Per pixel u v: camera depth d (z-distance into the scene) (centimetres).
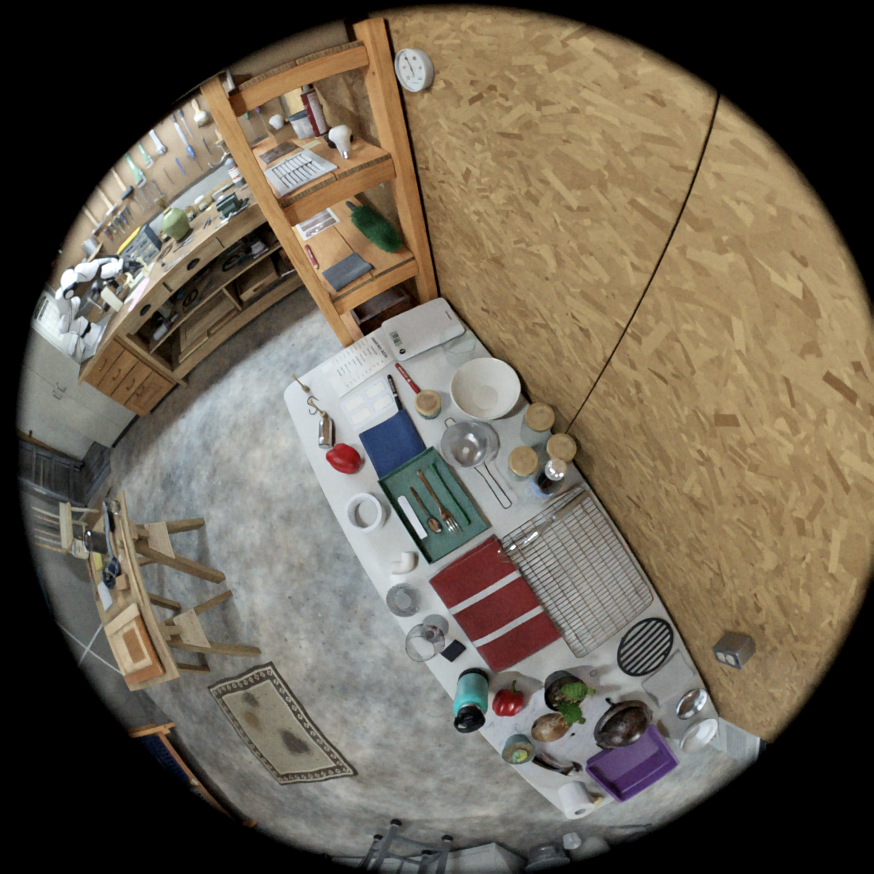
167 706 124.5
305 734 126.5
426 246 90.8
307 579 157.0
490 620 78.4
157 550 113.1
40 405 94.8
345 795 109.7
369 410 99.9
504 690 70.6
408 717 131.3
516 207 48.1
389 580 85.2
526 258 56.6
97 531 97.8
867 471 12.4
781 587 30.2
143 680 70.4
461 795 110.0
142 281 125.0
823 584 20.4
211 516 170.7
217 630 148.5
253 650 139.4
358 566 157.9
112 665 120.1
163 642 81.1
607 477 78.4
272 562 160.6
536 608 78.0
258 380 195.5
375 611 150.6
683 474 48.9
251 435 184.1
